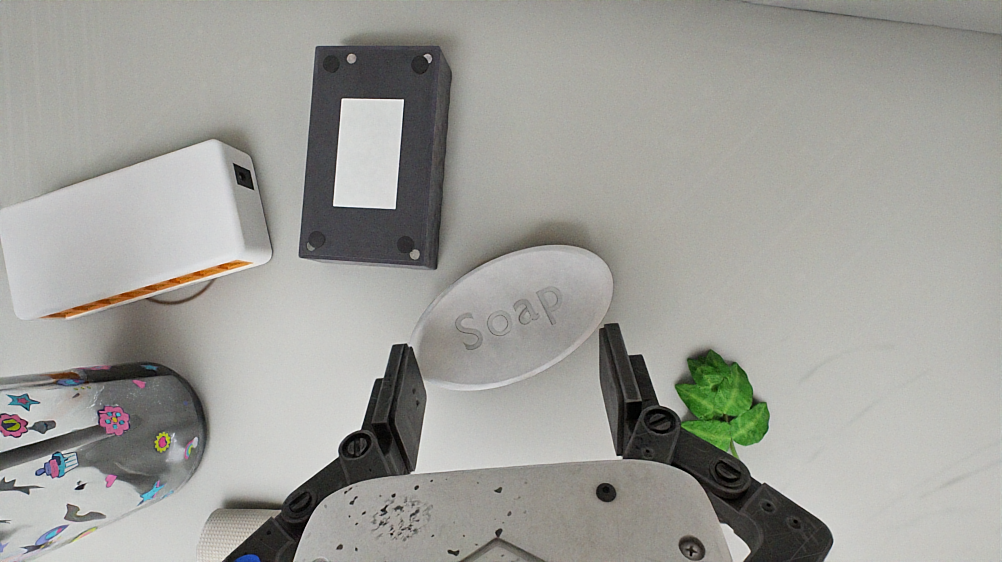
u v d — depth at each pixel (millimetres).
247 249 234
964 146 213
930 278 214
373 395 177
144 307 264
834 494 216
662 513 109
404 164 223
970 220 212
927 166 215
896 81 218
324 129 228
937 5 203
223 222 231
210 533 236
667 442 139
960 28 213
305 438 249
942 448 211
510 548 107
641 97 232
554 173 237
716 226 226
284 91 257
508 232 239
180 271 234
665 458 135
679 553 102
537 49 240
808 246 220
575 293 205
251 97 259
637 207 231
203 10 264
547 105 238
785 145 223
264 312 254
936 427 211
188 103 264
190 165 235
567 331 207
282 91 257
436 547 109
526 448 234
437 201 235
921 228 215
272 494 251
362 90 226
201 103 263
